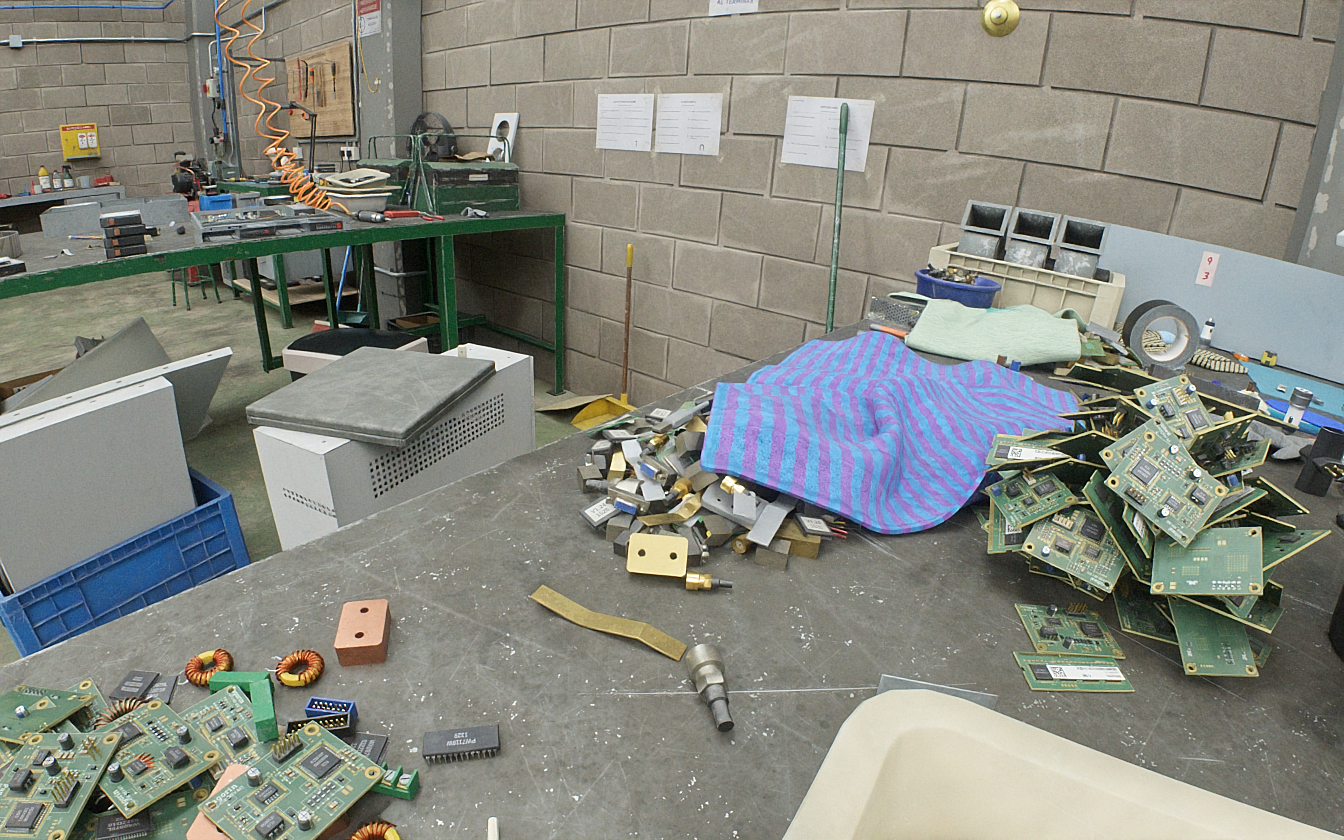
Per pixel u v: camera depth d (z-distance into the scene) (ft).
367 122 10.471
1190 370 3.253
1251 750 0.884
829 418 1.827
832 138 6.129
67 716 0.745
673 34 6.916
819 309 6.819
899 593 1.299
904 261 6.062
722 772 0.881
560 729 0.933
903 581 1.338
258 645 1.014
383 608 1.084
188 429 5.220
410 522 1.418
